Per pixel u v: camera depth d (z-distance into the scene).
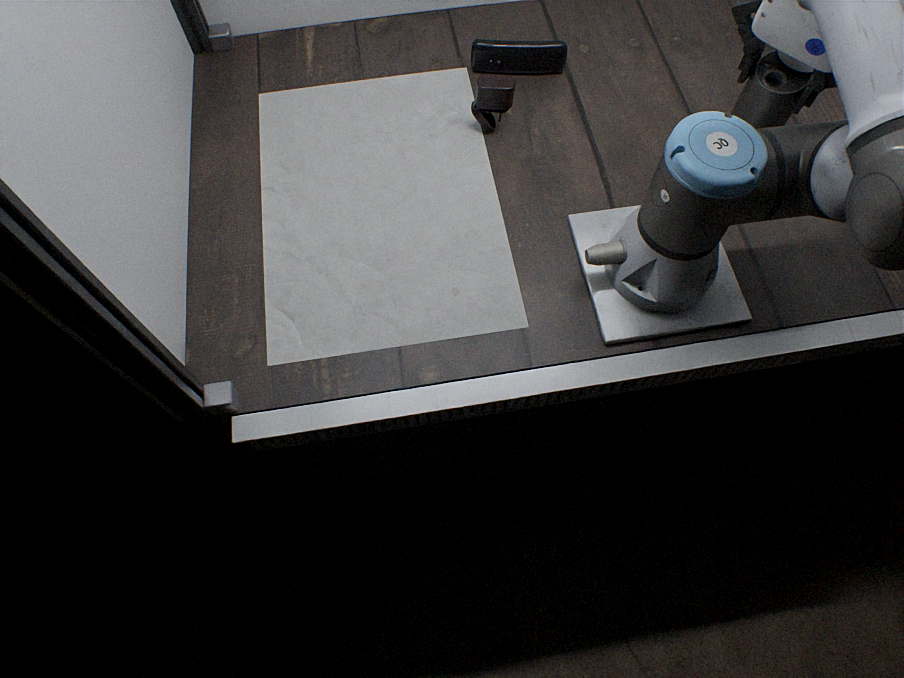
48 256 0.401
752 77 0.699
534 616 1.272
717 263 0.708
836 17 0.394
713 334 0.717
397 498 1.375
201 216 0.791
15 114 0.433
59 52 0.508
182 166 0.795
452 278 0.749
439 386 0.696
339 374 0.699
